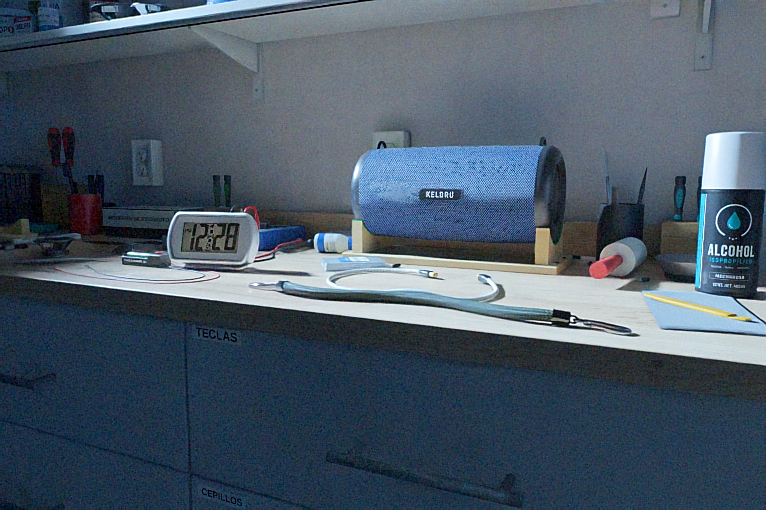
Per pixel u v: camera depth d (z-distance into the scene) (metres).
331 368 0.651
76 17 1.491
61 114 1.665
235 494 0.733
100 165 1.620
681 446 0.505
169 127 1.497
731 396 0.462
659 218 1.034
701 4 0.961
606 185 1.000
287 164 1.356
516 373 0.561
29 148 1.740
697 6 0.974
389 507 0.638
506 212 0.869
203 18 1.121
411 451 0.619
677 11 0.969
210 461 0.746
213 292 0.720
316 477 0.676
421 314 0.609
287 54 1.324
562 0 1.011
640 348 0.490
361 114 1.261
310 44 1.296
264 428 0.702
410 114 1.213
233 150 1.418
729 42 0.961
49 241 1.004
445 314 0.609
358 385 0.638
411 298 0.653
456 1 1.018
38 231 1.442
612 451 0.530
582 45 1.057
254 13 1.071
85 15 1.581
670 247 0.934
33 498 0.917
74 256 1.036
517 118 1.121
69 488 0.875
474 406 0.583
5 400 0.920
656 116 1.018
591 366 0.506
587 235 1.053
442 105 1.181
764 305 0.656
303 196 1.347
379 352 0.623
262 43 1.346
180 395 0.755
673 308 0.627
